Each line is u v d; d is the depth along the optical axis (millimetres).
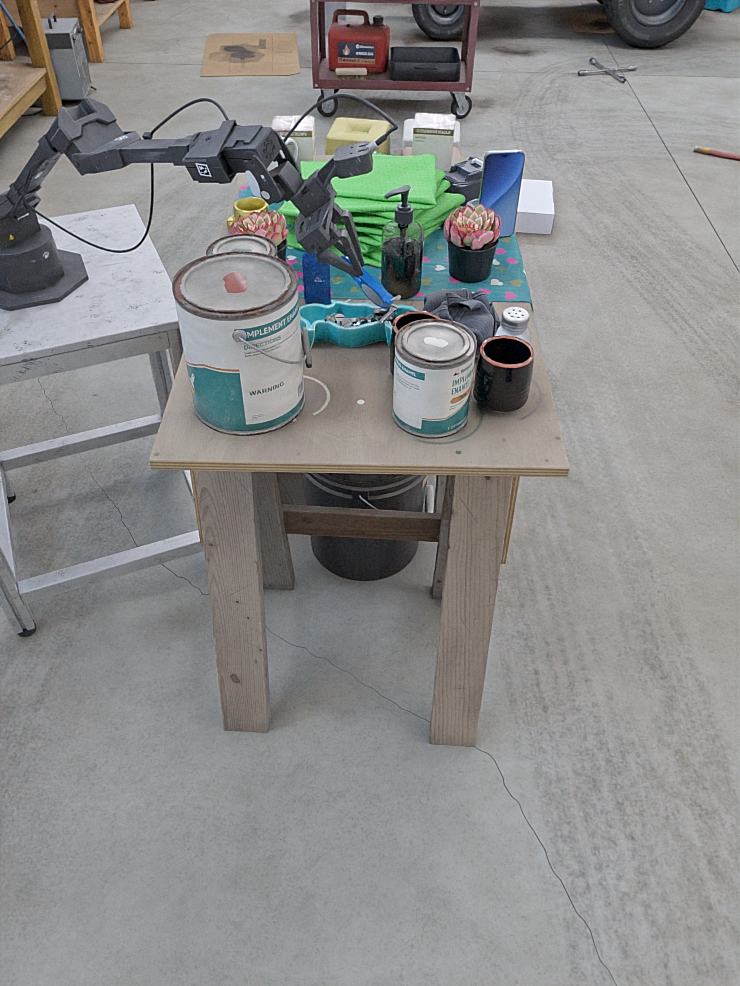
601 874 1399
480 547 1311
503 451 1080
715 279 2868
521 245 3031
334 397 1160
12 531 1958
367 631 1759
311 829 1448
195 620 1775
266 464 1061
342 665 1696
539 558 1917
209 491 1286
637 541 1960
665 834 1450
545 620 1787
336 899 1364
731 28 5141
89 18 4349
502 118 3966
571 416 2303
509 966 1295
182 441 1087
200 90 4199
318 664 1697
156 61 4529
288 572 1765
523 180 3256
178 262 2908
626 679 1680
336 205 1124
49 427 2240
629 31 4709
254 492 1297
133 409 2301
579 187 3405
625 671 1694
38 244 1396
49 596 1687
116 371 2431
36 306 1405
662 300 2761
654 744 1576
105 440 2018
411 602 1818
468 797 1494
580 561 1911
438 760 1546
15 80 3629
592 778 1524
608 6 4653
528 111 4039
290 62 4533
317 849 1423
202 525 1322
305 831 1446
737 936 1330
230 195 3309
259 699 1533
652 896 1374
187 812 1468
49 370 1346
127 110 3982
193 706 1623
